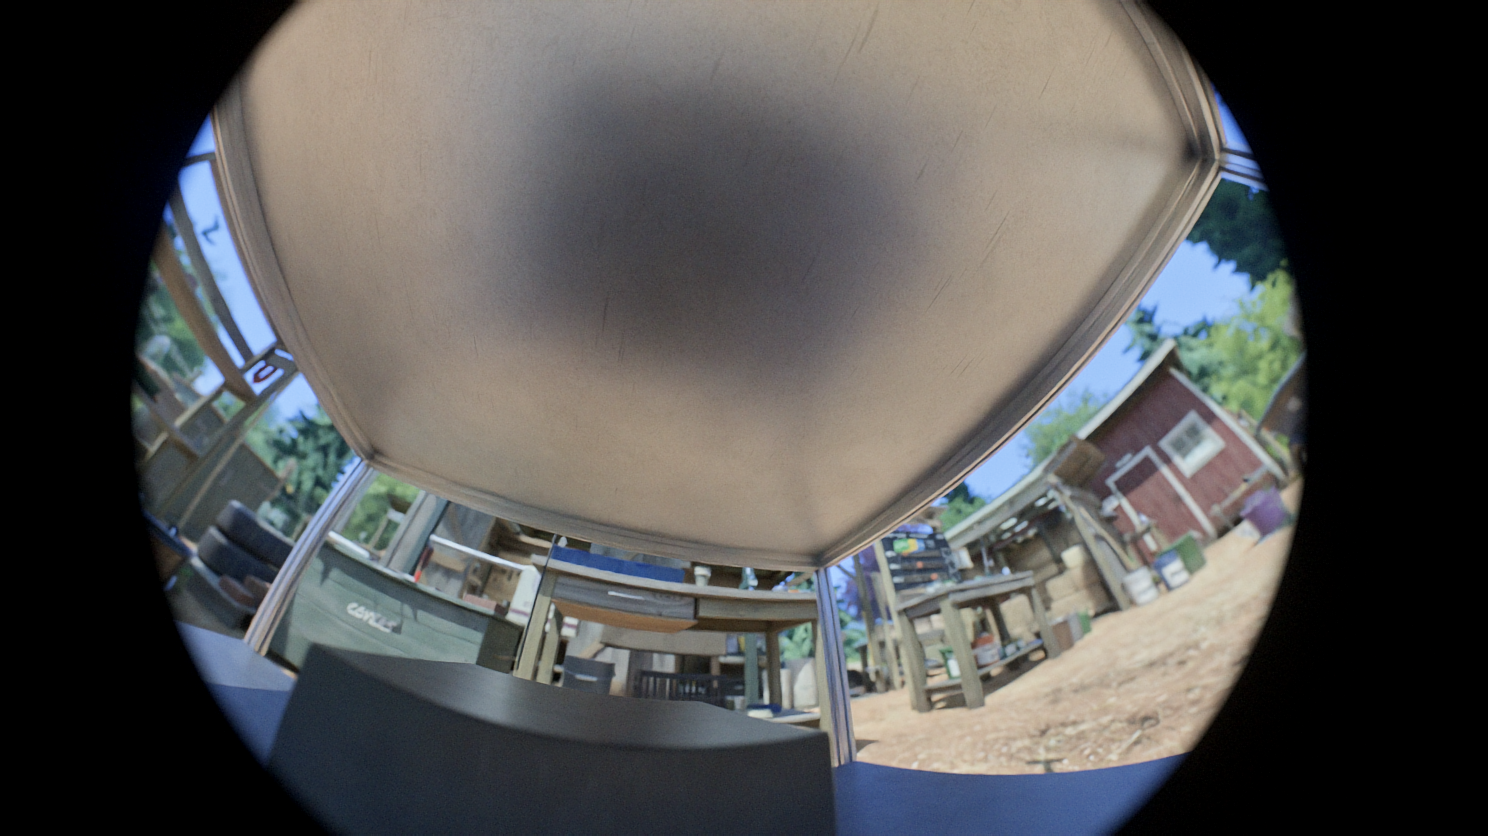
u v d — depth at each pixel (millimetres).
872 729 1237
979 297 301
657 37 153
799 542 765
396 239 245
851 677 4350
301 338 304
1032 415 388
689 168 234
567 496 622
